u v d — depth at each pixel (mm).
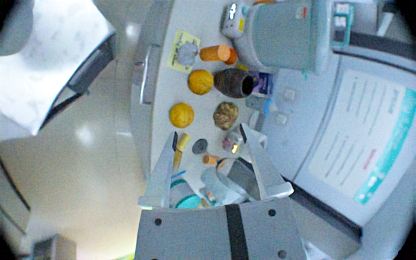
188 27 254
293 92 457
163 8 331
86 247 1115
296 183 478
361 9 147
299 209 378
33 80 146
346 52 276
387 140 193
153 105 294
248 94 326
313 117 423
